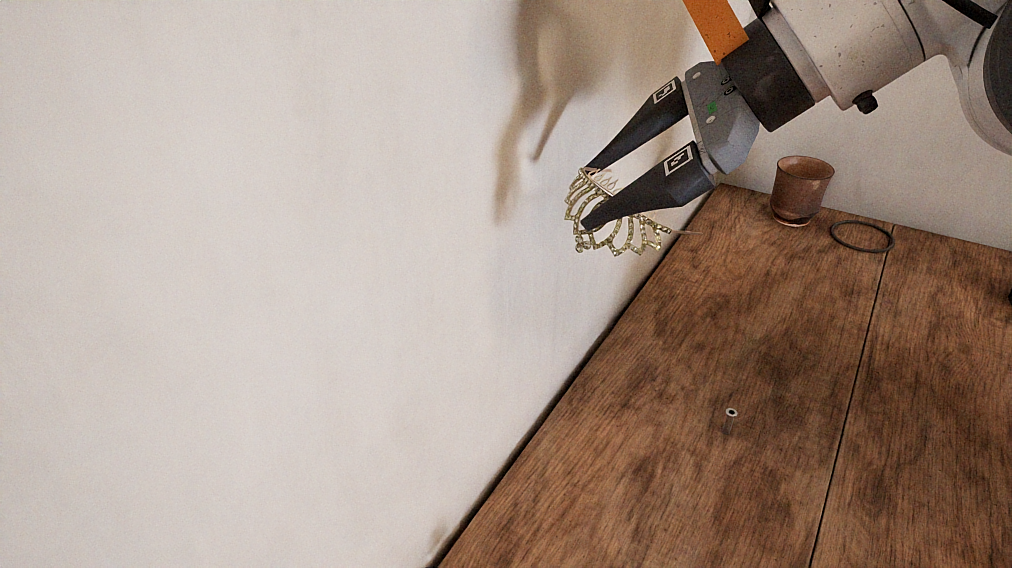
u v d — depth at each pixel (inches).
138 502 11.57
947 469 26.58
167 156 10.02
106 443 10.64
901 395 29.94
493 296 21.48
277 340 13.34
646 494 25.71
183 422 11.89
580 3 20.40
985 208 39.55
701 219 42.88
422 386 19.20
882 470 26.56
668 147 34.14
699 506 25.25
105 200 9.40
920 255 39.26
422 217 16.50
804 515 24.90
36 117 8.31
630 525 24.60
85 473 10.48
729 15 14.67
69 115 8.64
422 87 14.89
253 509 14.32
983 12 12.45
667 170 15.15
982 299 35.72
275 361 13.48
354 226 14.33
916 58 13.88
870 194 42.60
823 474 26.42
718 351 32.45
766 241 40.65
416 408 19.30
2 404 9.04
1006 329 33.66
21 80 8.04
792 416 28.95
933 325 33.96
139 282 10.27
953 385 30.43
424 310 17.98
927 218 41.54
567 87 21.45
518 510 25.16
